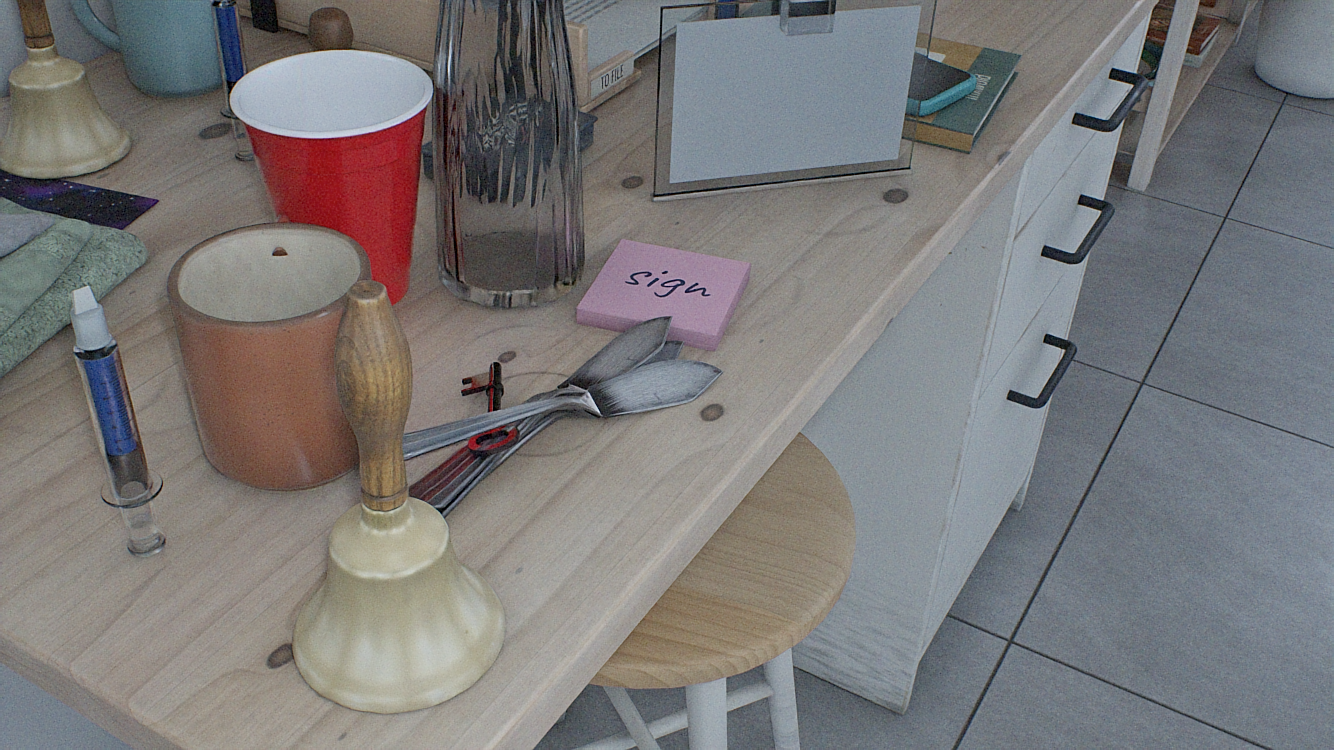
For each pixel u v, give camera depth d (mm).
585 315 698
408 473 600
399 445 465
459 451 603
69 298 677
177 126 870
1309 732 1437
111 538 558
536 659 515
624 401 639
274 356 535
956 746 1408
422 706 491
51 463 595
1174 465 1802
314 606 512
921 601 1336
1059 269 1353
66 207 776
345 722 487
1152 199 2422
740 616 925
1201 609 1583
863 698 1454
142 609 527
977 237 1097
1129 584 1613
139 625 520
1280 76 2832
